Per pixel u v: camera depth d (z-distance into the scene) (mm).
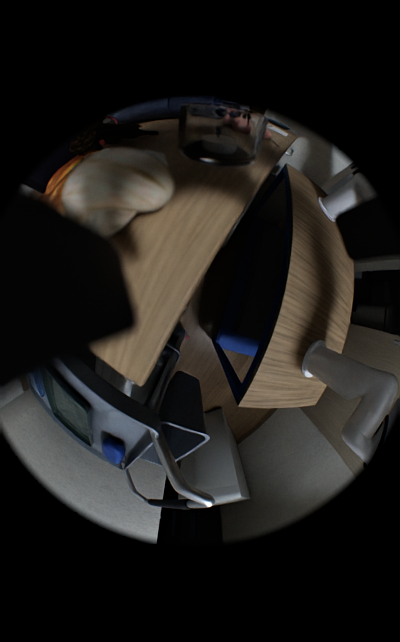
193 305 936
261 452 776
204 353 989
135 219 72
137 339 85
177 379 419
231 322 799
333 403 464
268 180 371
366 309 633
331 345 282
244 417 1105
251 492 394
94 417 175
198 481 380
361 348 403
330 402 497
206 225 74
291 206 223
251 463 744
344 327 273
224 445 628
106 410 169
